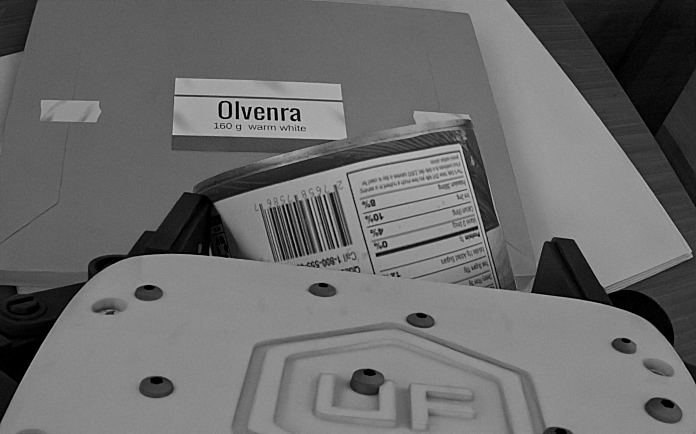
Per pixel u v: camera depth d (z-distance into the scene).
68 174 0.551
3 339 0.136
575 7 1.167
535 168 0.669
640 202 0.672
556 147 0.688
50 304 0.148
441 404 0.098
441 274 0.183
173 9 0.660
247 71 0.635
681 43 1.351
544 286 0.193
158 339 0.106
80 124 0.576
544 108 0.712
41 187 0.540
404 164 0.182
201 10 0.665
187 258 0.132
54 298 0.151
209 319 0.113
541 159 0.676
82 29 0.630
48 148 0.559
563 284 0.176
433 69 0.674
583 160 0.686
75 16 0.637
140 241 0.183
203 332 0.109
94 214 0.537
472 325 0.120
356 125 0.624
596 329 0.124
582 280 0.172
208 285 0.123
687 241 0.669
